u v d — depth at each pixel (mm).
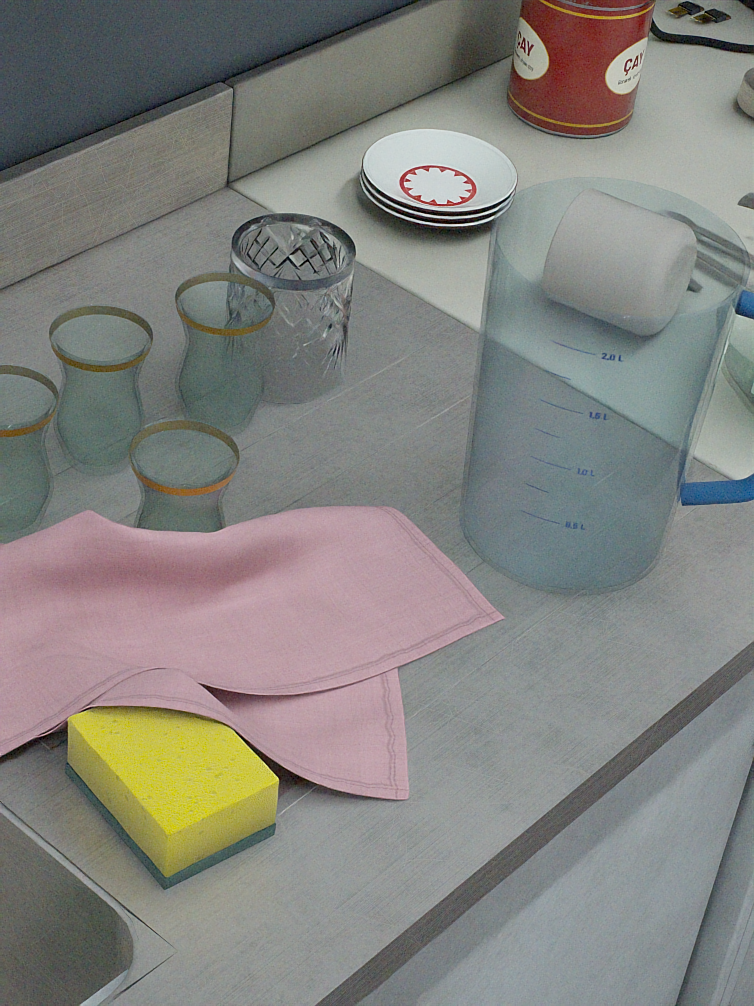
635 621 1166
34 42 1291
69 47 1317
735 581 1203
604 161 1571
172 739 1004
